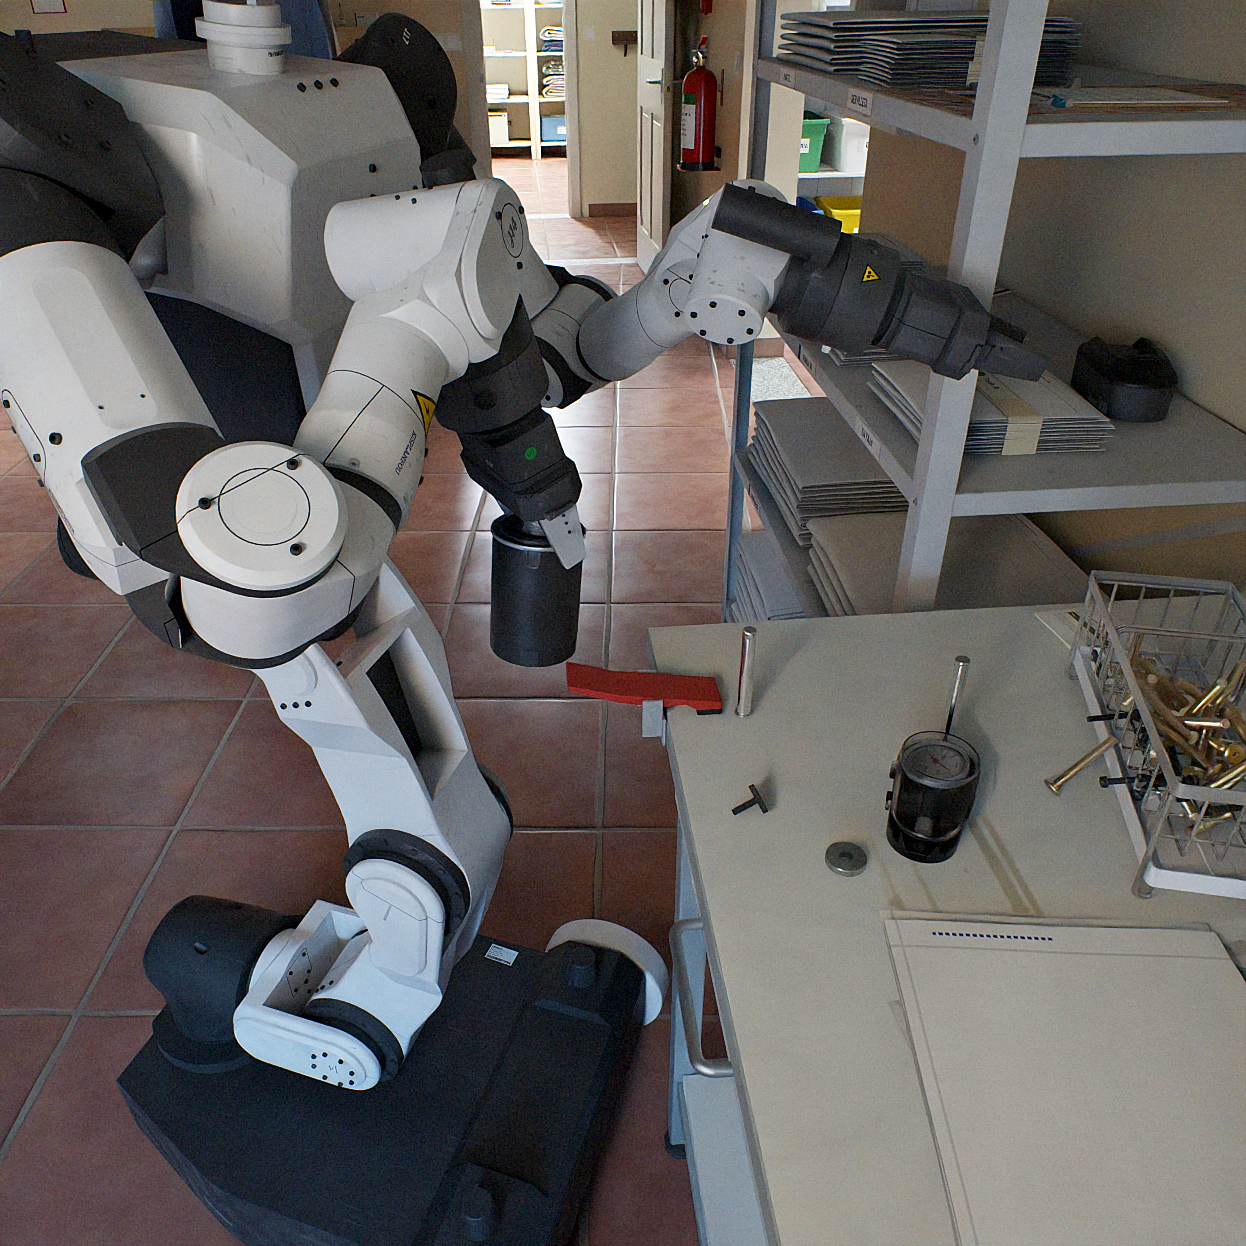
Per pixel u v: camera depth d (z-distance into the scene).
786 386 4.089
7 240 0.497
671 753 0.845
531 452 0.719
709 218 0.816
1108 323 1.491
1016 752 0.829
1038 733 0.849
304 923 1.342
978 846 0.739
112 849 1.922
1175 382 1.210
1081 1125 0.548
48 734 2.222
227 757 2.150
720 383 4.131
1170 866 0.685
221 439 0.487
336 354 0.576
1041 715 0.870
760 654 0.954
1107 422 1.146
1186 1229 0.501
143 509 0.460
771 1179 0.534
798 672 0.928
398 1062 1.233
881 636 0.978
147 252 0.636
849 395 1.323
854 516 1.584
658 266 0.867
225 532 0.459
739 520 2.189
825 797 0.785
